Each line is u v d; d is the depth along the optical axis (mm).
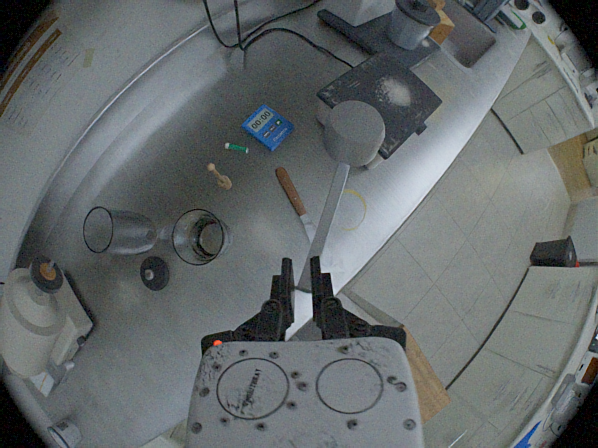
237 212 432
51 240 397
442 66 493
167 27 328
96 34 214
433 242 1377
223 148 440
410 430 62
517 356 947
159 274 405
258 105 451
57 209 387
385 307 1329
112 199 418
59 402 345
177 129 438
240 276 423
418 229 1378
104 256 408
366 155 223
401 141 355
